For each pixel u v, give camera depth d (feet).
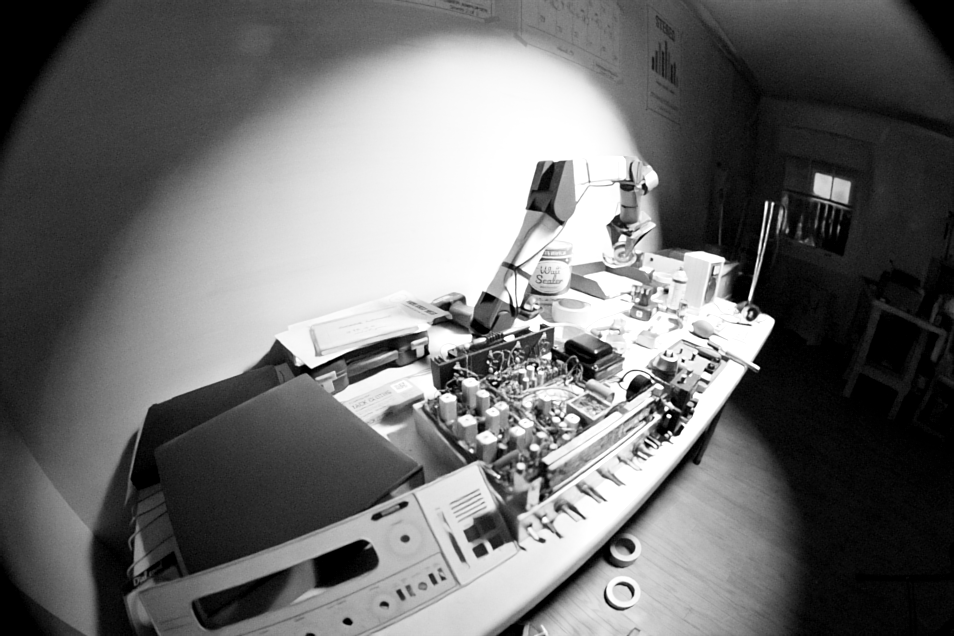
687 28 4.220
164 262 1.684
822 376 6.790
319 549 0.938
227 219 1.900
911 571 2.026
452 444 1.541
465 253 3.388
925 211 4.857
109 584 1.429
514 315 2.324
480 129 2.903
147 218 1.488
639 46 3.693
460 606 1.026
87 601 1.026
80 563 1.183
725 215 8.229
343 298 2.755
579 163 2.104
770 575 2.867
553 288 3.534
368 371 2.427
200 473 1.131
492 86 2.761
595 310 3.524
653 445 1.654
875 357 5.655
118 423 1.692
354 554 1.169
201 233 1.806
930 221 4.808
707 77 5.225
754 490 4.075
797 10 2.761
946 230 4.384
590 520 1.360
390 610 0.955
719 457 4.755
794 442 4.845
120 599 1.465
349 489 1.193
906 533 2.566
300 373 1.978
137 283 1.583
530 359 2.117
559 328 2.796
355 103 2.127
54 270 1.061
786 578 2.766
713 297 3.767
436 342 2.843
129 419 1.760
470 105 2.726
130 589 0.739
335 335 2.184
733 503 3.936
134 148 1.225
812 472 4.162
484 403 1.658
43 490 1.083
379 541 1.035
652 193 5.229
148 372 1.811
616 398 1.856
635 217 2.704
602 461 1.440
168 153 1.416
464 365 1.890
